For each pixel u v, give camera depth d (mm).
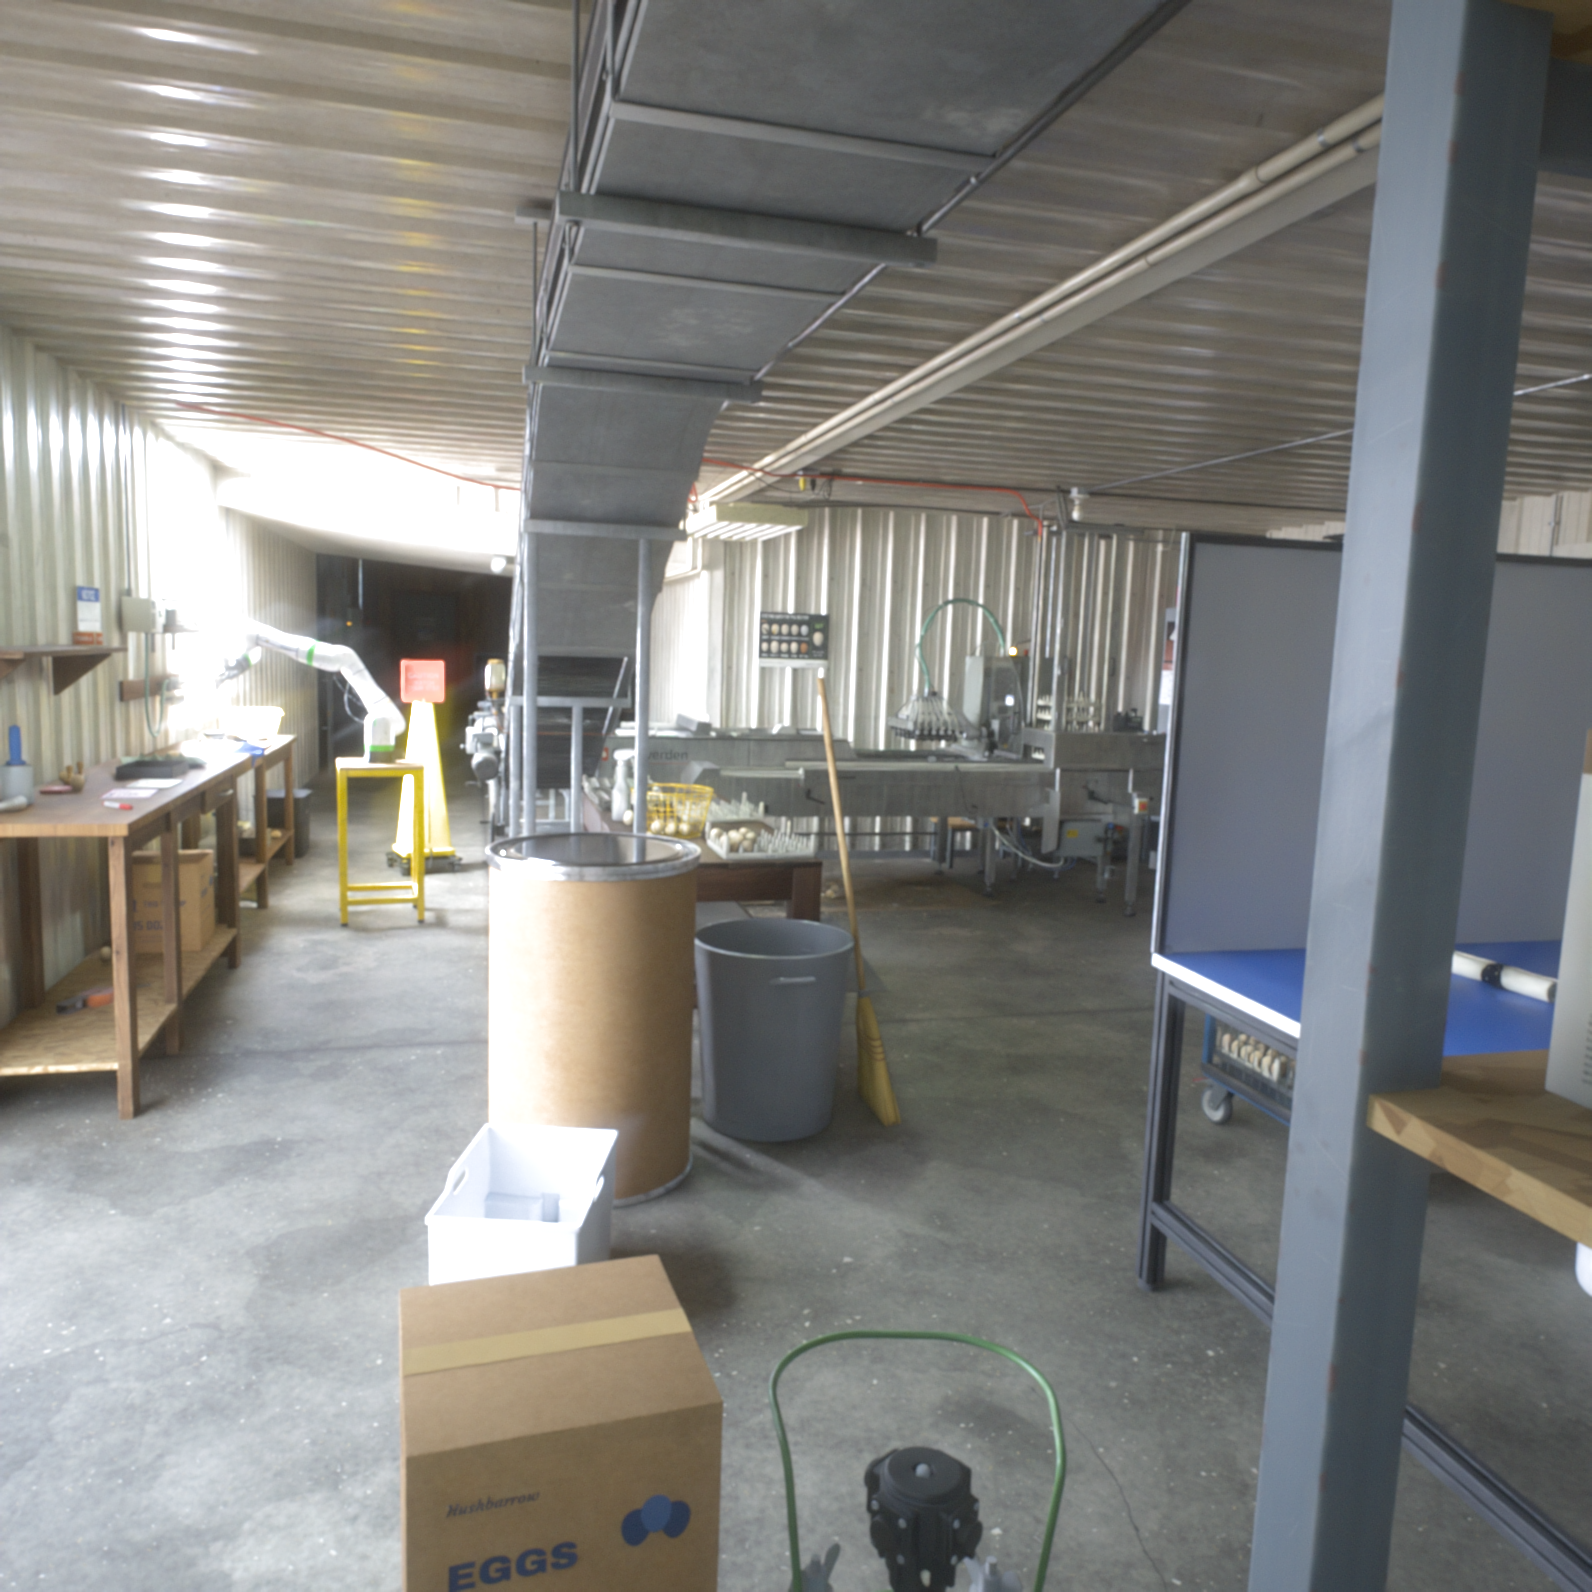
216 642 7114
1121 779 7061
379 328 3793
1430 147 392
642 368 2672
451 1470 1155
